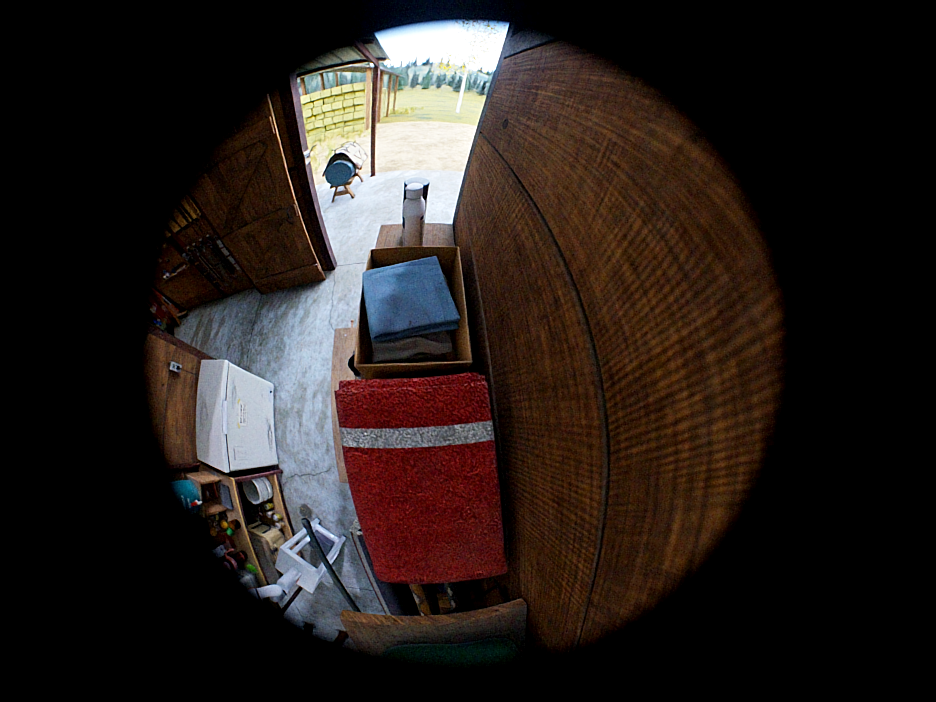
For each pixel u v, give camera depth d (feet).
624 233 0.293
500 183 0.844
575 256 0.467
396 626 0.271
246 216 2.561
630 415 0.316
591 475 0.402
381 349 1.226
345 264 7.105
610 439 0.362
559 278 0.555
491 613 0.393
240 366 4.802
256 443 3.330
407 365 1.123
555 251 0.554
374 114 5.167
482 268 1.234
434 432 0.854
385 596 0.897
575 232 0.445
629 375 0.329
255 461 3.003
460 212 1.765
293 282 6.101
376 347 1.224
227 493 1.547
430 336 1.316
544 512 0.573
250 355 5.089
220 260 3.336
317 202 4.091
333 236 7.481
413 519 0.694
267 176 2.002
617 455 0.330
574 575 0.296
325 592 2.344
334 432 2.907
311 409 5.263
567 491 0.482
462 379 0.959
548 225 0.591
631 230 0.272
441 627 0.309
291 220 3.686
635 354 0.315
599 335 0.418
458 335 1.495
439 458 0.820
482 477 0.809
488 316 1.178
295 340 5.801
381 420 0.820
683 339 0.200
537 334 0.701
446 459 0.822
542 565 0.472
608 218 0.323
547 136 0.399
